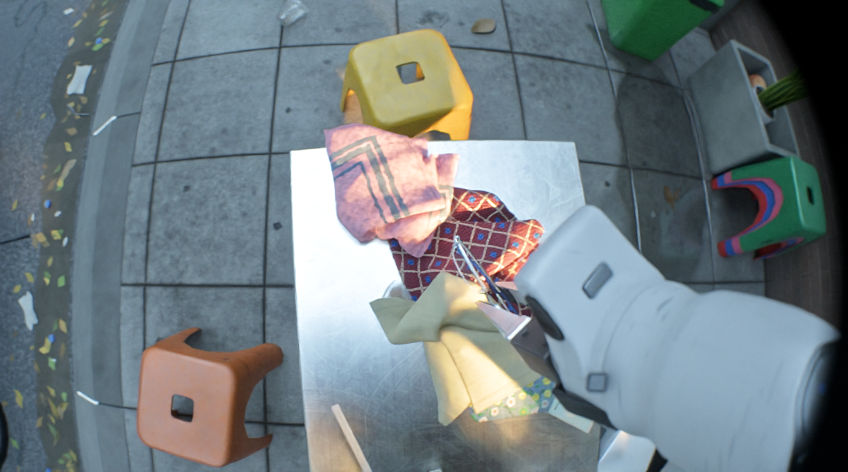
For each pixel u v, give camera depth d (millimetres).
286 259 1266
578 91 1312
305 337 696
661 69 1326
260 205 1283
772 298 1182
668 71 1326
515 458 671
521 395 679
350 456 676
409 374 688
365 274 705
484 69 1321
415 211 659
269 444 1212
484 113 1305
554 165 720
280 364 1219
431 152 723
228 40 1344
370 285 703
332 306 700
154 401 904
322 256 708
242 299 1254
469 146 724
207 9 1363
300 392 1227
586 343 206
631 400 175
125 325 1250
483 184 717
